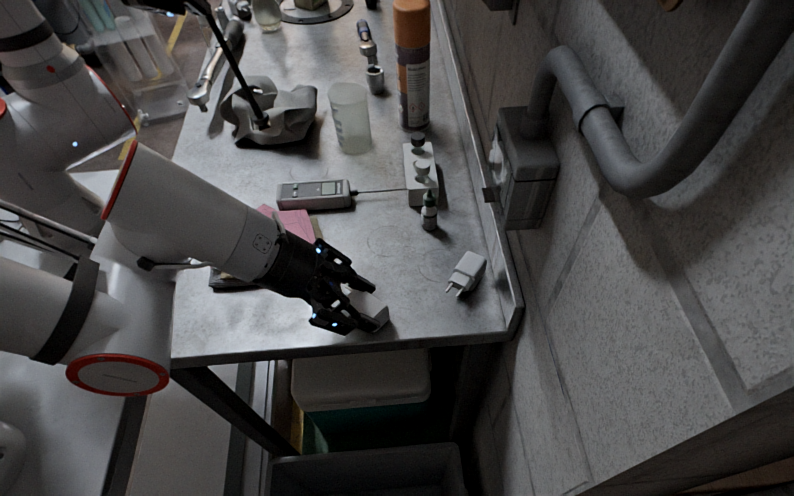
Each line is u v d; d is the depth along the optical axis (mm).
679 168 196
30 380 625
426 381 1011
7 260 313
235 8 1030
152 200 346
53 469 559
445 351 1397
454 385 1434
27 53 592
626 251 285
